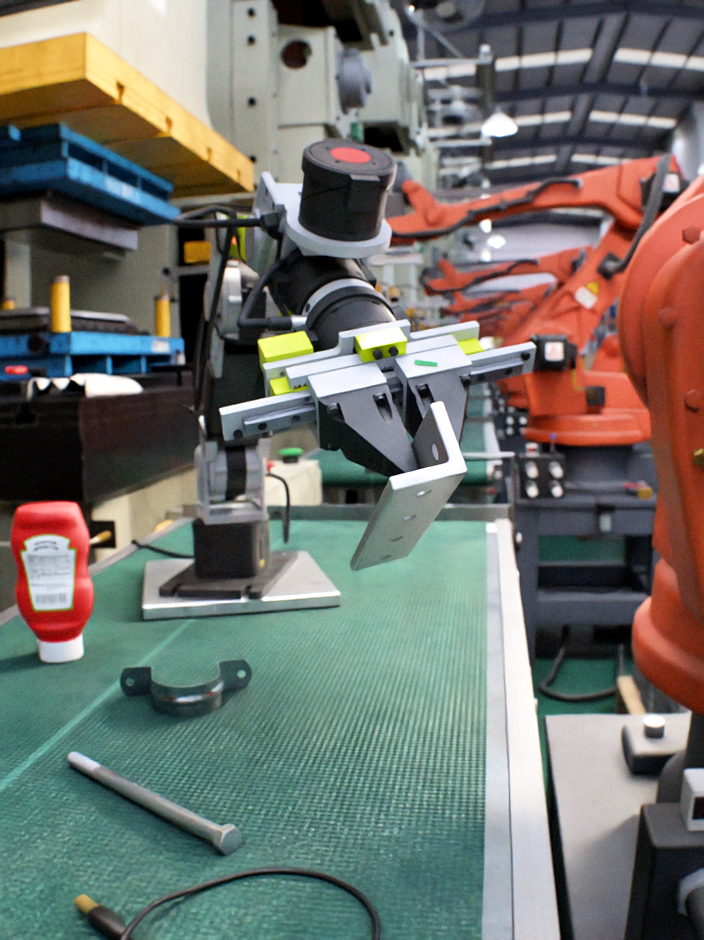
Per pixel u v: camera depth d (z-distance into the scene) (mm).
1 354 1658
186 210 3836
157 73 1825
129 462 1425
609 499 2821
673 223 646
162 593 961
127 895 413
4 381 1683
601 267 2956
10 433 1269
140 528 1600
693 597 609
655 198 2484
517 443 5203
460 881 424
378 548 505
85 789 532
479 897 408
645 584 3012
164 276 3135
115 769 563
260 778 553
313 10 4500
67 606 774
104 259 3690
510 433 5104
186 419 1707
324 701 688
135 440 1450
